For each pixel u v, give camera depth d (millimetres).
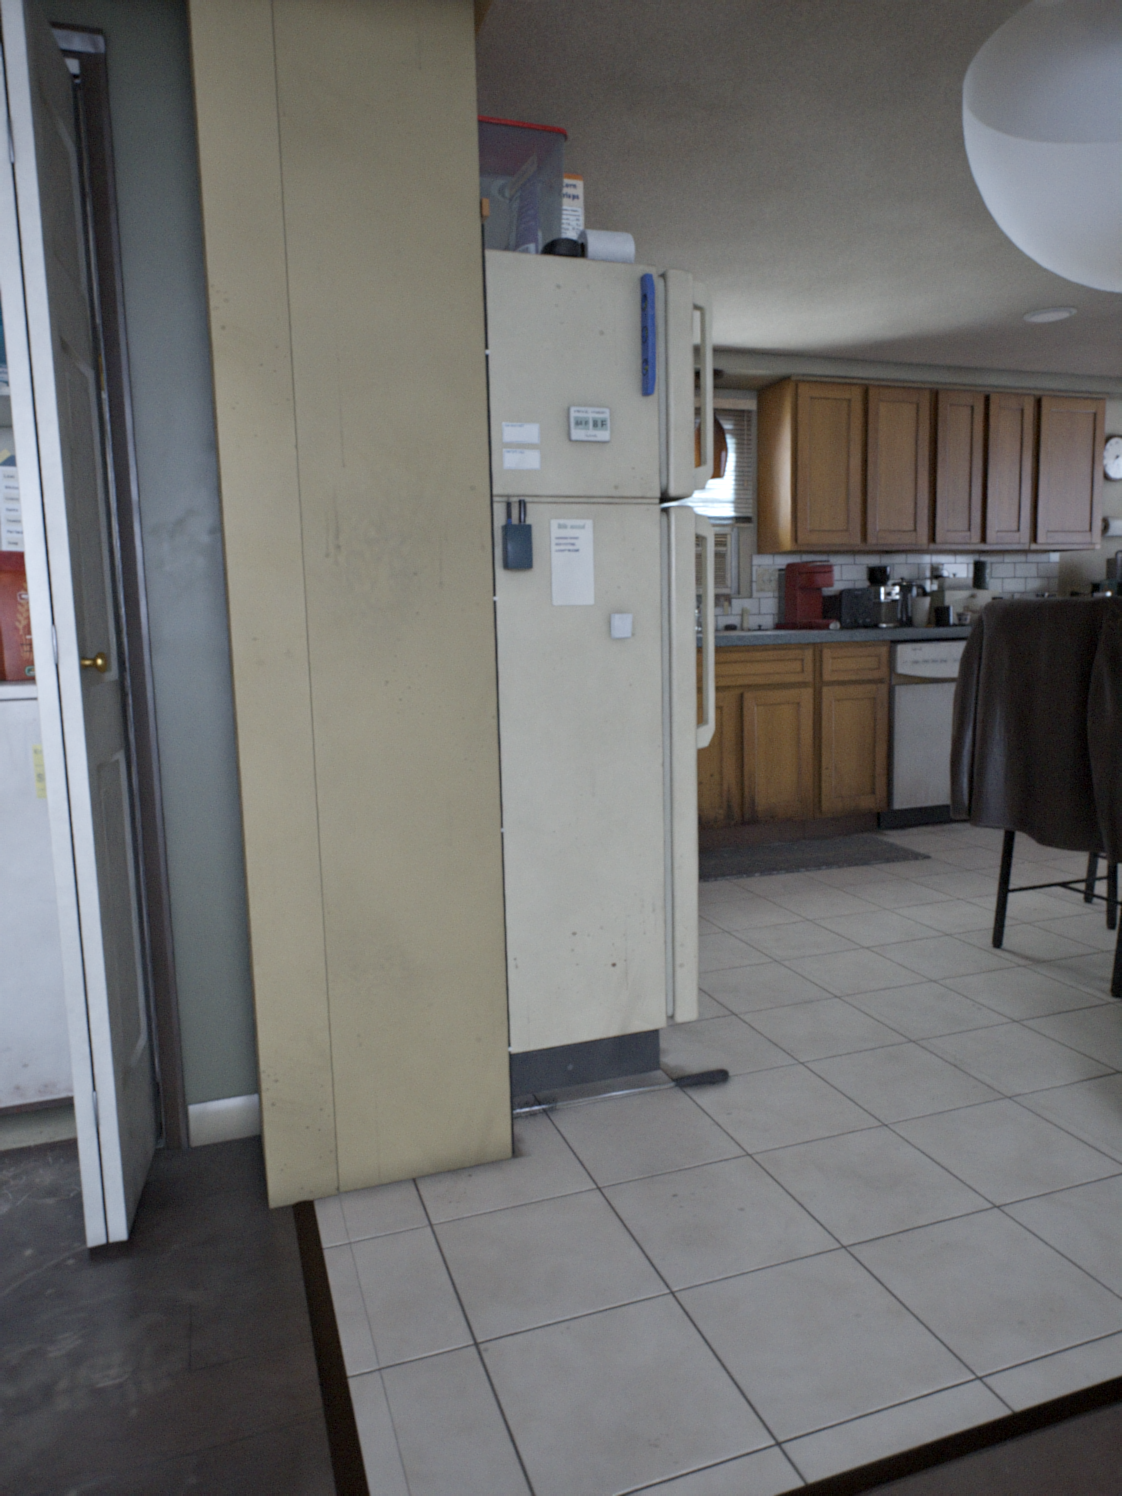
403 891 1820
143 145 1810
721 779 4326
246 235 1616
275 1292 1578
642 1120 2083
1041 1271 1582
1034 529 5117
